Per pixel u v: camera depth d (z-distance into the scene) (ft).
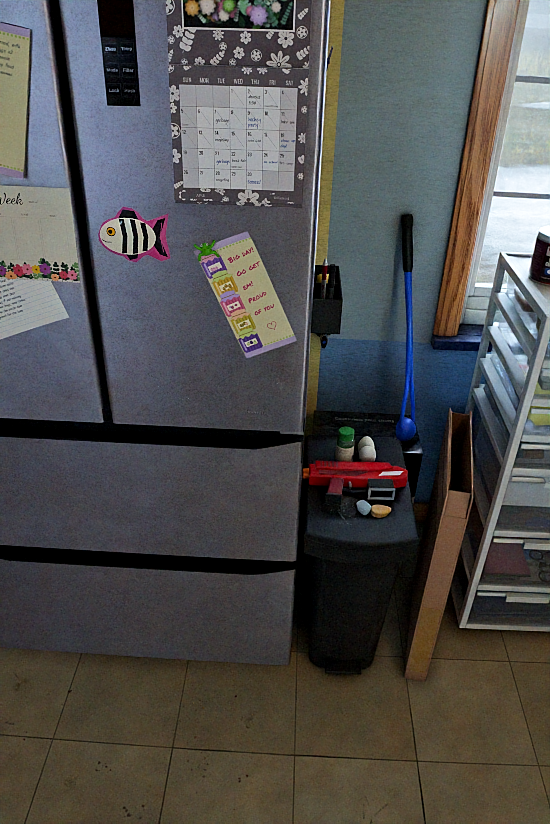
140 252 3.572
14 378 4.069
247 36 2.967
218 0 2.890
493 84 4.946
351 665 5.722
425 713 5.509
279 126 3.166
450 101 5.086
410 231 5.567
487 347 5.817
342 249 5.802
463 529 4.733
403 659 5.966
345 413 6.512
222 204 3.394
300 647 6.051
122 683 5.674
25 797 4.814
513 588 5.771
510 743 5.289
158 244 3.543
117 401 4.130
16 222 3.504
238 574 4.960
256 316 3.759
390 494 5.088
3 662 5.805
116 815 4.734
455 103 5.092
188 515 4.644
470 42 4.848
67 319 3.824
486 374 5.643
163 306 3.751
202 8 2.911
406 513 4.964
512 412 5.110
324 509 4.979
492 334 5.553
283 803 4.850
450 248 5.697
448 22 4.781
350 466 5.196
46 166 3.337
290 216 3.430
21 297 3.755
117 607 5.242
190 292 3.695
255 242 3.517
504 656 6.012
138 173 3.339
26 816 4.698
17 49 3.015
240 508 4.585
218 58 3.024
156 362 3.959
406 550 4.777
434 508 5.453
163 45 3.005
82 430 4.457
